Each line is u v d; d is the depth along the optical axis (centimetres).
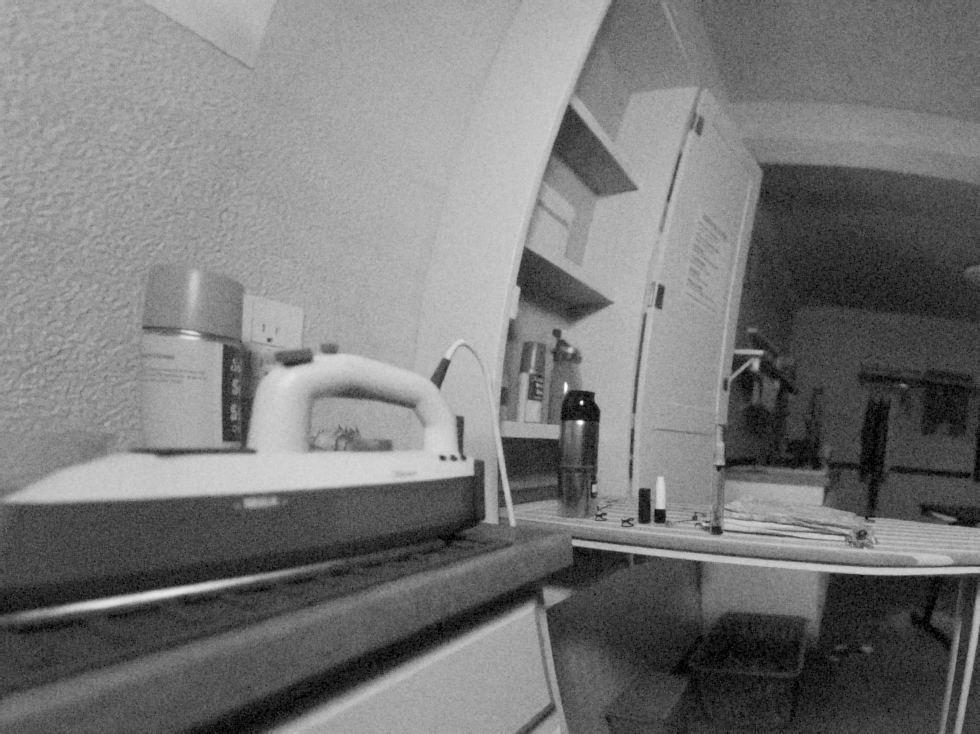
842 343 367.9
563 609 80.8
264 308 16.4
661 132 69.1
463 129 32.4
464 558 23.9
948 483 391.9
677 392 92.5
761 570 181.2
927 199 181.3
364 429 30.9
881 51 91.0
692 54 82.8
